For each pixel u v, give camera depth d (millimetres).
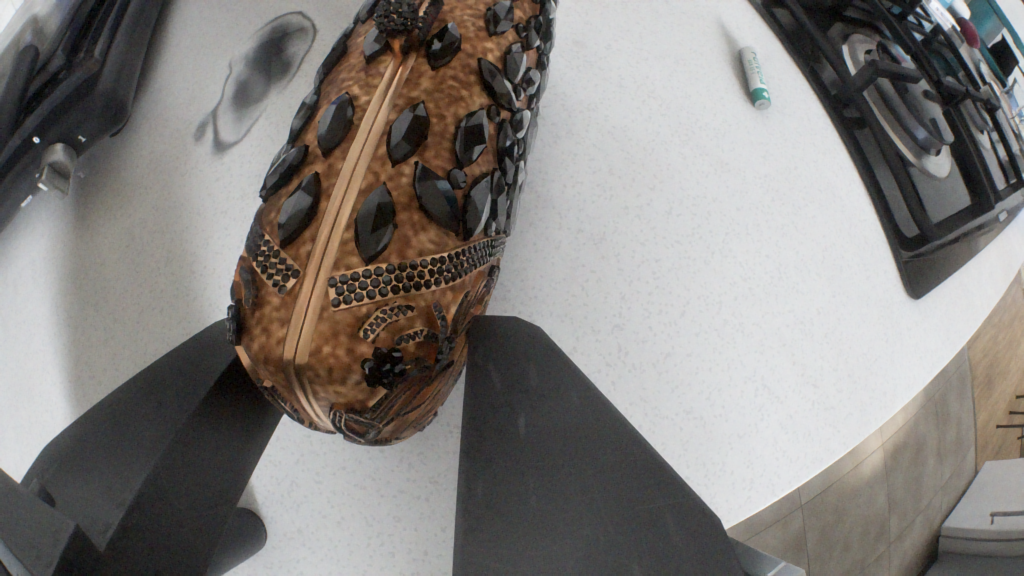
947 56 265
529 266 163
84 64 117
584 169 174
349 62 76
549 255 165
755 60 188
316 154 70
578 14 197
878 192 182
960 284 184
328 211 68
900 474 1035
